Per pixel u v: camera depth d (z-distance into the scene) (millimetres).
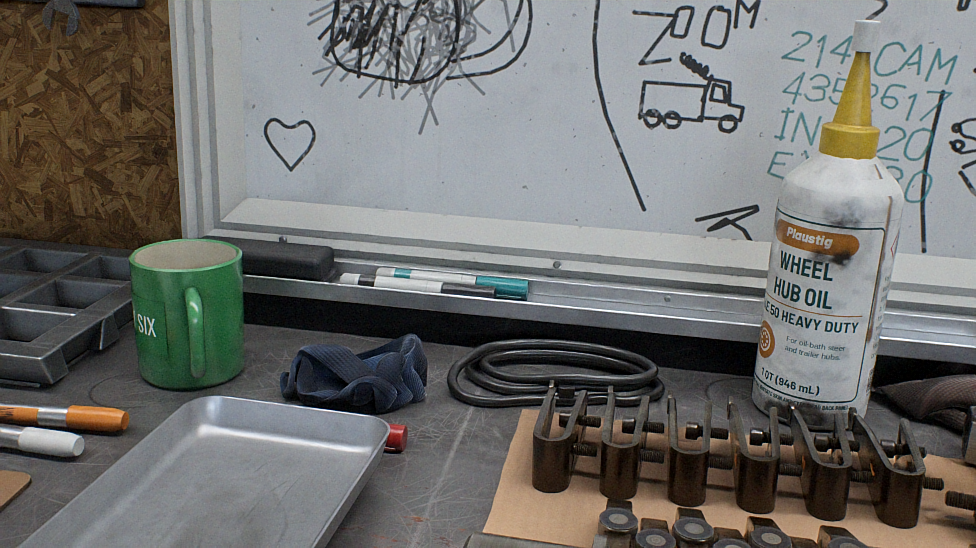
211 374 735
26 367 716
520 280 848
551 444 599
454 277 853
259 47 854
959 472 657
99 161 965
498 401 726
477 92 834
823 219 667
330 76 851
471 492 614
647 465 648
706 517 591
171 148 948
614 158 831
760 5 775
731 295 842
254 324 866
